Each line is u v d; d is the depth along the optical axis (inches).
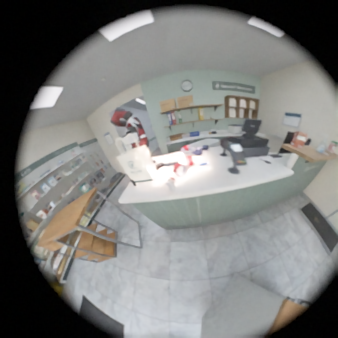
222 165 24.33
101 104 44.30
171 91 53.55
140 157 18.25
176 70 38.91
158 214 28.24
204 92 55.49
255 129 20.89
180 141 72.77
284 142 22.99
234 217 37.74
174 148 77.46
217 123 77.04
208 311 9.70
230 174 20.29
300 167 16.80
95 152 67.10
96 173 63.31
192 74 43.31
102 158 80.47
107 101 45.52
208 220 35.41
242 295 8.46
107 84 25.69
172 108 57.83
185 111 68.04
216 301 12.62
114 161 96.07
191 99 53.37
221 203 25.38
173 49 17.15
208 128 80.91
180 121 66.29
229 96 52.97
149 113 65.31
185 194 17.67
